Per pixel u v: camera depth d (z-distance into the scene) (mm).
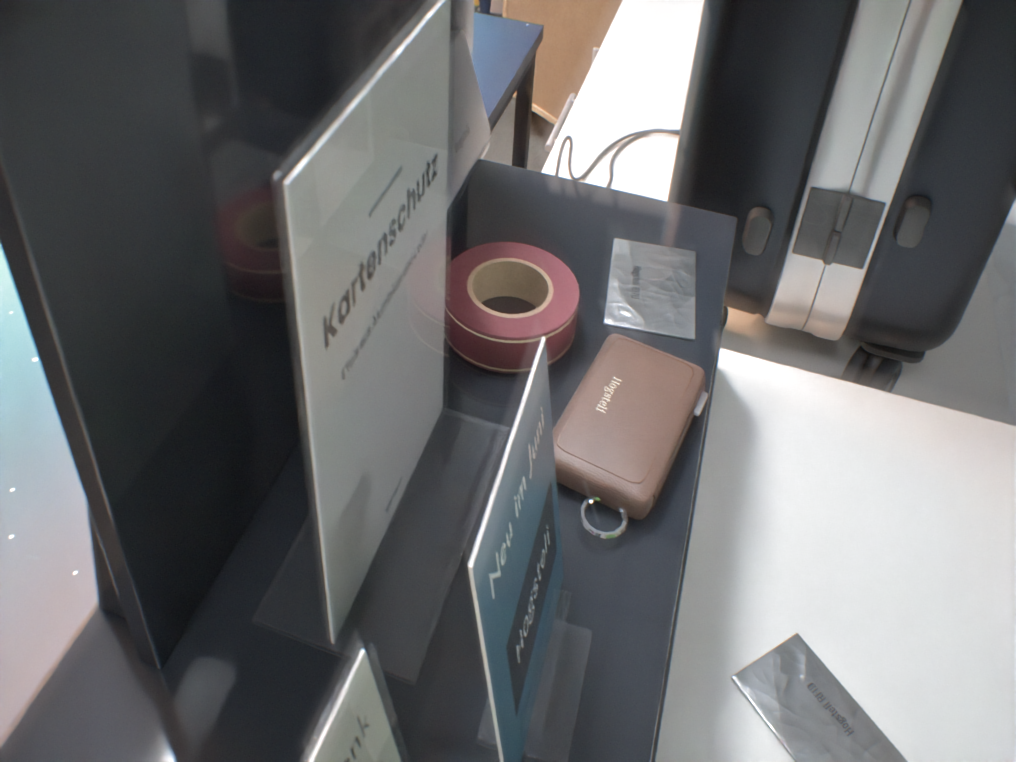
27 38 243
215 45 331
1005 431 708
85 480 322
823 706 536
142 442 339
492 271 570
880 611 587
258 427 435
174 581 385
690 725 527
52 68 254
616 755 370
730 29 662
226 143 353
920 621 582
